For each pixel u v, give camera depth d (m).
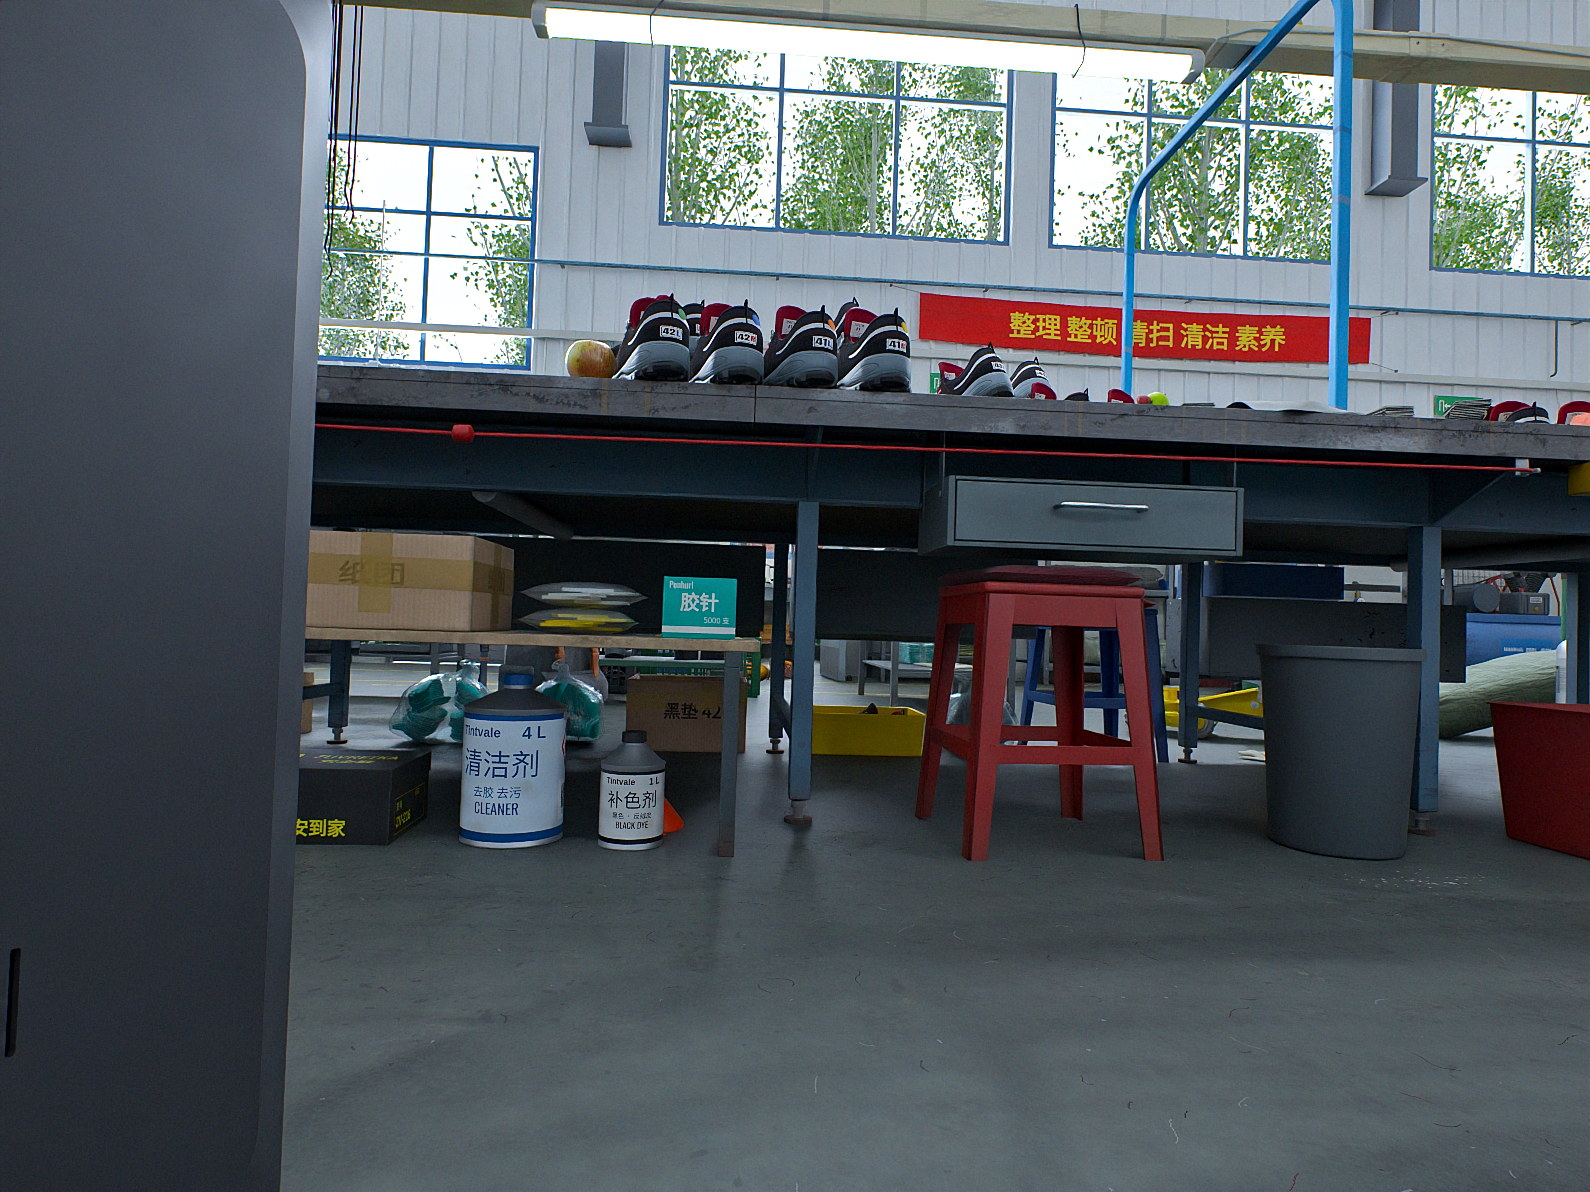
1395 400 7.111
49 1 0.280
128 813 0.314
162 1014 0.330
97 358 0.299
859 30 1.983
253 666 0.368
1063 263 6.946
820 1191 0.582
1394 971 1.007
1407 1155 0.645
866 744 2.575
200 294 0.338
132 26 0.308
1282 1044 0.816
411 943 0.998
